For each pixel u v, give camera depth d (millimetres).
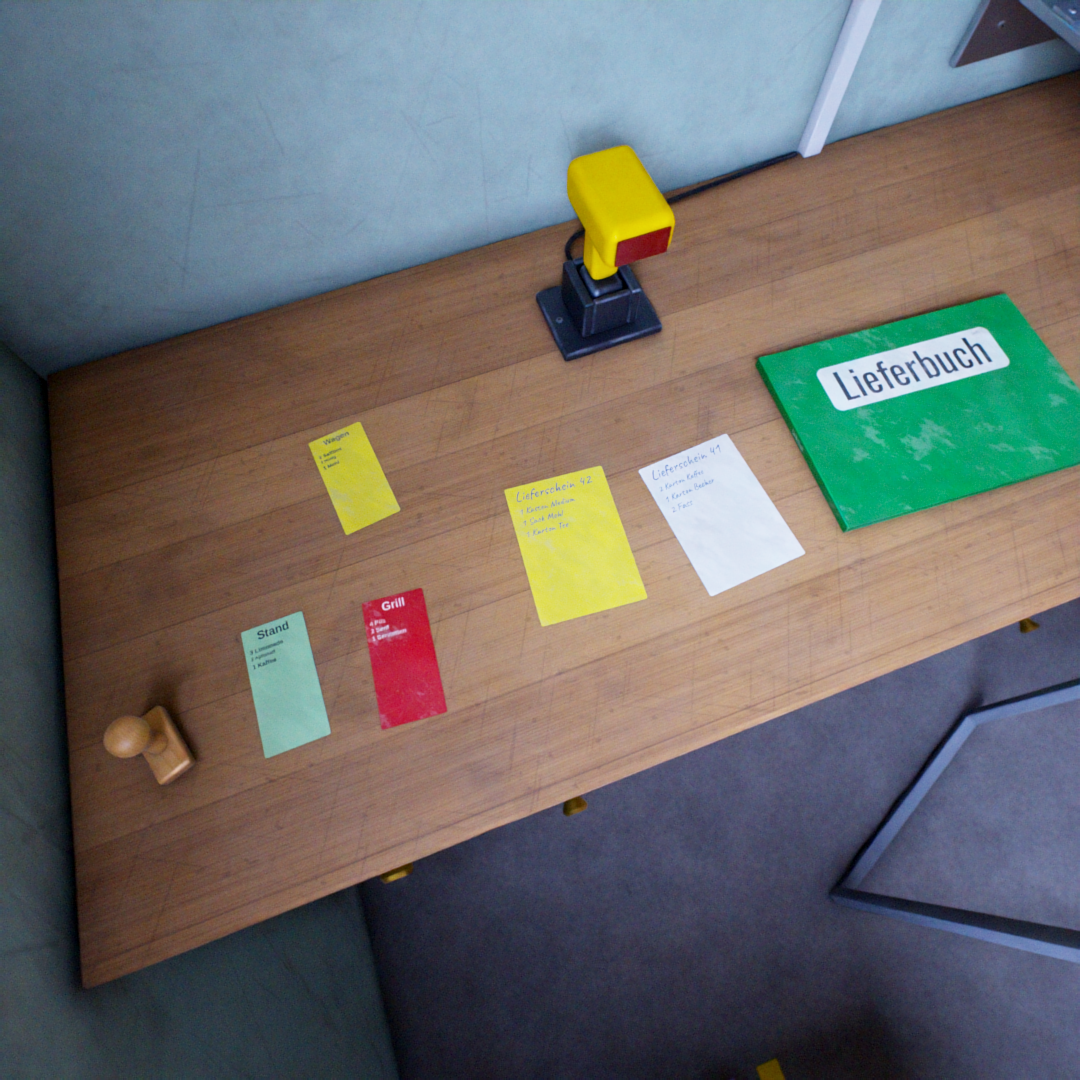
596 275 677
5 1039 433
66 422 713
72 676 598
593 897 1269
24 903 485
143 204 625
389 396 713
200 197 638
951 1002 1182
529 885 1281
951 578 608
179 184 620
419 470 674
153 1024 580
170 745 553
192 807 549
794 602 603
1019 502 637
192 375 733
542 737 562
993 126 854
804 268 767
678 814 1323
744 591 609
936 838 1290
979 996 1184
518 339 739
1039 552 615
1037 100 871
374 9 554
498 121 676
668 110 735
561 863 1294
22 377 710
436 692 580
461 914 1264
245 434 699
